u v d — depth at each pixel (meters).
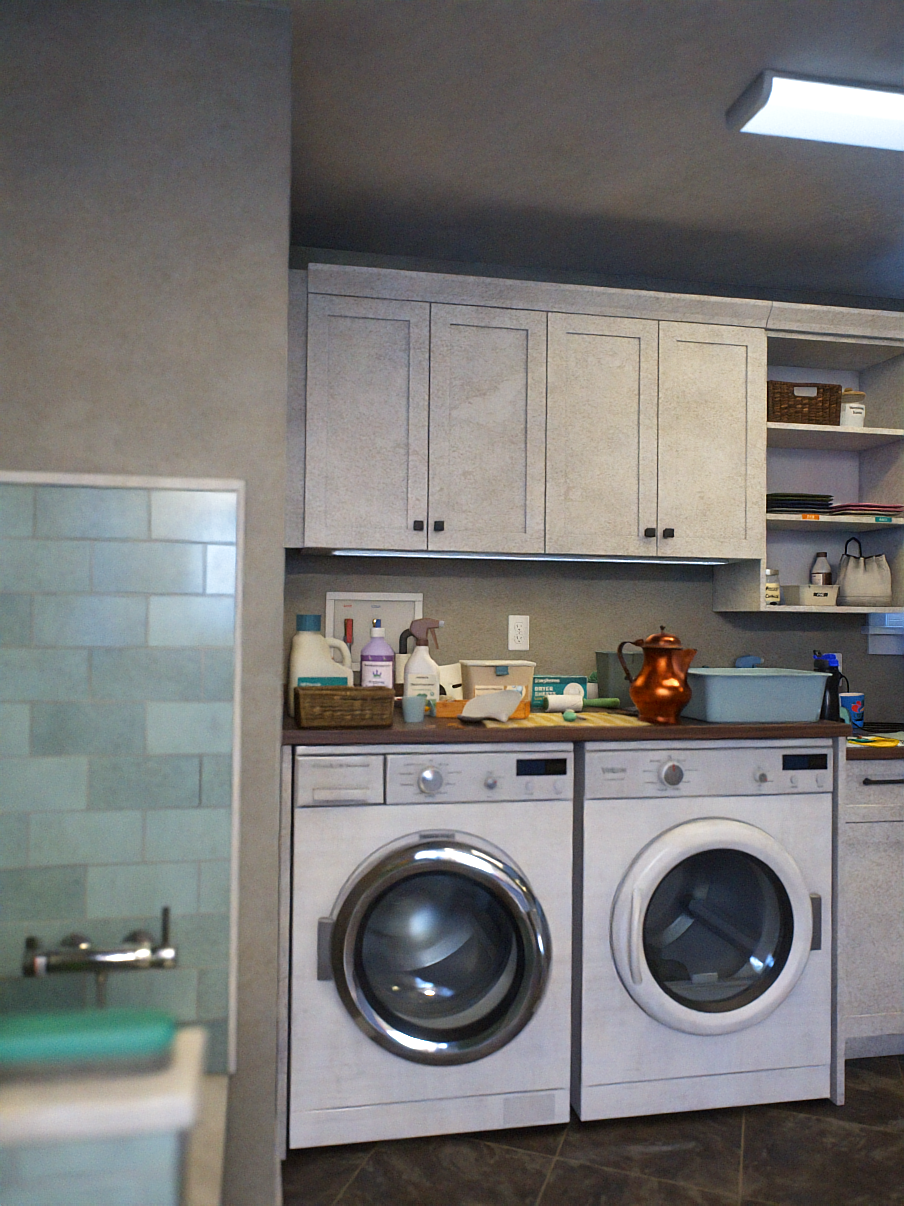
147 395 1.717
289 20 1.777
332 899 2.170
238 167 1.755
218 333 1.743
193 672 1.716
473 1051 2.090
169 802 1.705
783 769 2.386
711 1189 2.047
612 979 2.298
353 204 2.615
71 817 1.672
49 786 1.666
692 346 2.819
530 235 2.812
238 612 1.727
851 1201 2.011
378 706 2.221
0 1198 0.744
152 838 1.698
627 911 2.259
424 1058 2.097
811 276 3.118
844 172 2.395
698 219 2.686
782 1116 2.353
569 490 2.738
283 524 1.761
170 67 1.734
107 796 1.685
